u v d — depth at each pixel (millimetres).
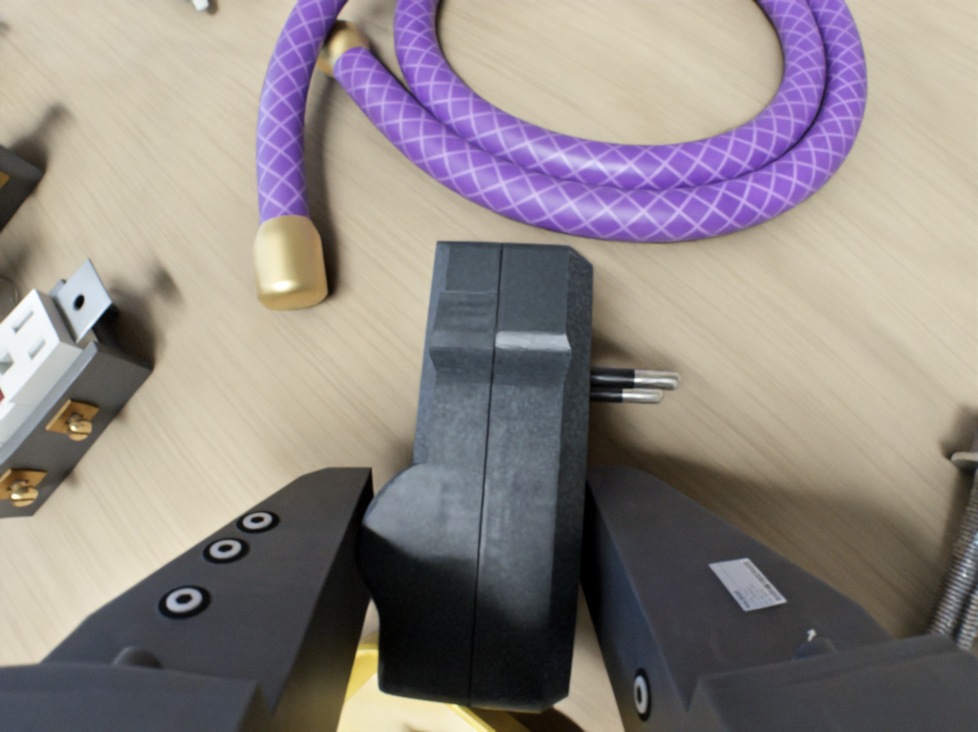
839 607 67
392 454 149
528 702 86
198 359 160
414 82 165
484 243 108
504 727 115
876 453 138
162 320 165
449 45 183
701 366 148
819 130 149
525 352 102
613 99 172
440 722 127
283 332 160
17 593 145
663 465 143
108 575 145
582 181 154
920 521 131
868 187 158
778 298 151
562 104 173
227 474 151
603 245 159
